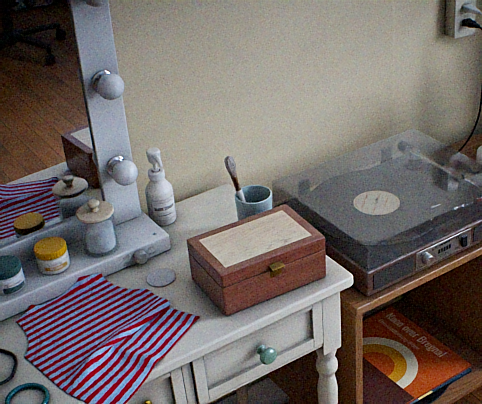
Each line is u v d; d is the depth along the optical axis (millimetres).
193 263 1620
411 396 2186
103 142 1643
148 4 1644
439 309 2390
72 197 1672
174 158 1868
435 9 2091
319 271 1635
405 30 2070
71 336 1543
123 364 1480
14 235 1634
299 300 1604
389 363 2285
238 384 1641
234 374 1632
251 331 1564
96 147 1640
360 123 2138
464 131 2380
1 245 1627
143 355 1485
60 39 1490
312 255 1605
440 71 2210
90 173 1669
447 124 2325
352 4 1937
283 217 1652
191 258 1619
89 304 1614
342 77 2030
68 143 1607
